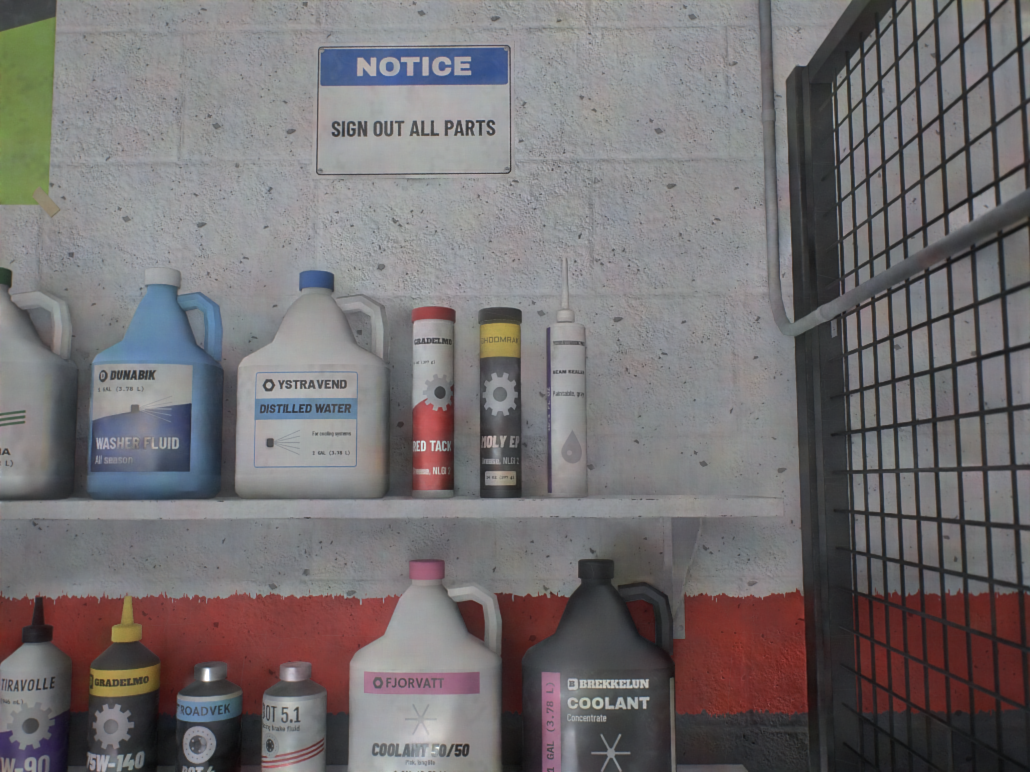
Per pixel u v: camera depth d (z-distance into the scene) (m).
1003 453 1.350
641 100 1.408
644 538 1.343
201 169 1.404
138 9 1.429
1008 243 1.381
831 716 1.239
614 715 1.132
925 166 1.393
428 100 1.409
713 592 1.335
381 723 1.141
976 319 0.878
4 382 1.171
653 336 1.372
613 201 1.393
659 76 1.411
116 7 1.430
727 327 1.372
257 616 1.338
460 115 1.406
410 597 1.178
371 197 1.397
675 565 1.308
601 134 1.403
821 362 1.279
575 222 1.390
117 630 1.175
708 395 1.363
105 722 1.141
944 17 1.416
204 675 1.162
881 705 1.317
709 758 1.313
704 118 1.404
